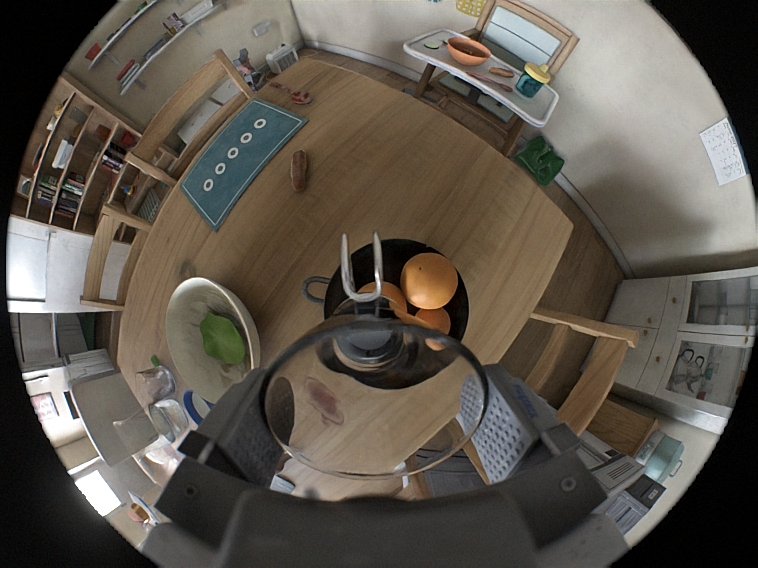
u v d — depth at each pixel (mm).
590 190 939
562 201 1119
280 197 346
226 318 296
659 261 671
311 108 364
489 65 411
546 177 1034
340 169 350
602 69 311
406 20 714
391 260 305
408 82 1199
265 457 53
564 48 296
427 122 358
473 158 351
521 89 379
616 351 219
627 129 434
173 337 261
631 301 826
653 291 651
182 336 280
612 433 420
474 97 552
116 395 667
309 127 359
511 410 52
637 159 490
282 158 353
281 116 358
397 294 255
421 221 341
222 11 424
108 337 1032
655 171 418
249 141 354
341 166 350
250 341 250
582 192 1010
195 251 340
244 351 293
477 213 342
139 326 325
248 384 64
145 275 336
